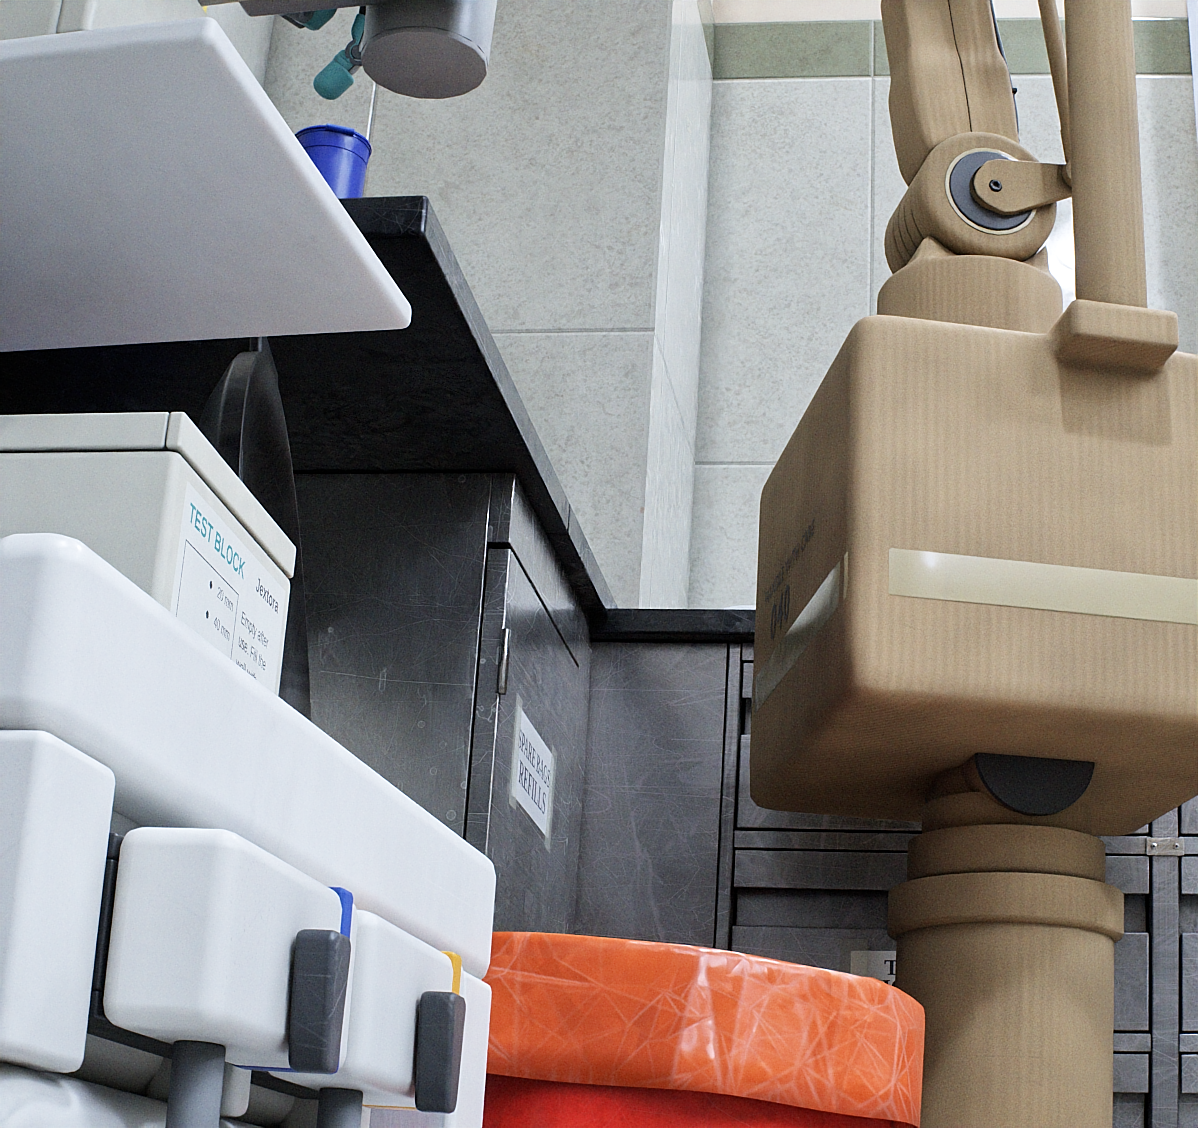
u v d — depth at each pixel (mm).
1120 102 1542
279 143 740
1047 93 2970
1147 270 2857
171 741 573
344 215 800
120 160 754
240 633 801
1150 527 1472
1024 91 2976
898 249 1750
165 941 523
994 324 1627
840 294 2913
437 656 1604
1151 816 1685
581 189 2558
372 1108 734
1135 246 1506
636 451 2433
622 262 2516
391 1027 640
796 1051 961
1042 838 1503
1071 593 1447
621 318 2492
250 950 536
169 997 518
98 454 742
